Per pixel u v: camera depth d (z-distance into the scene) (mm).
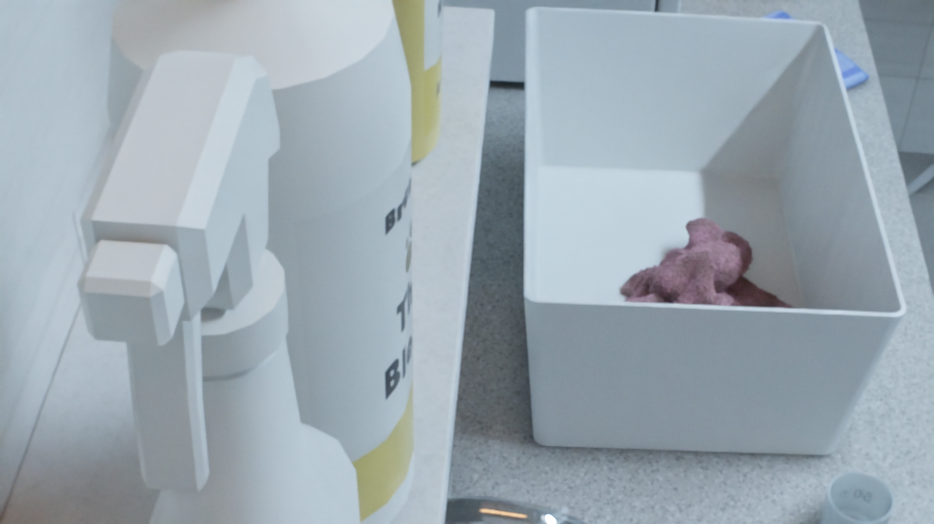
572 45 1519
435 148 716
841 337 1199
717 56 1526
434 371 606
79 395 587
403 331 484
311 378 459
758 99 1559
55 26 566
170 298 258
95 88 627
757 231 1554
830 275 1391
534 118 1565
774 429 1300
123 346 608
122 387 591
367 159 413
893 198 1614
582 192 1588
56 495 549
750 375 1240
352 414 480
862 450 1339
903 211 1598
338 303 442
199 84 286
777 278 1501
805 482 1308
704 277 1400
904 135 3169
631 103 1564
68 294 610
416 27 645
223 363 317
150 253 256
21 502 546
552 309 1177
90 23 611
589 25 1504
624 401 1271
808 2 1912
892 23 2965
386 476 518
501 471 1302
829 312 1177
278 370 333
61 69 578
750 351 1215
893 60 3030
